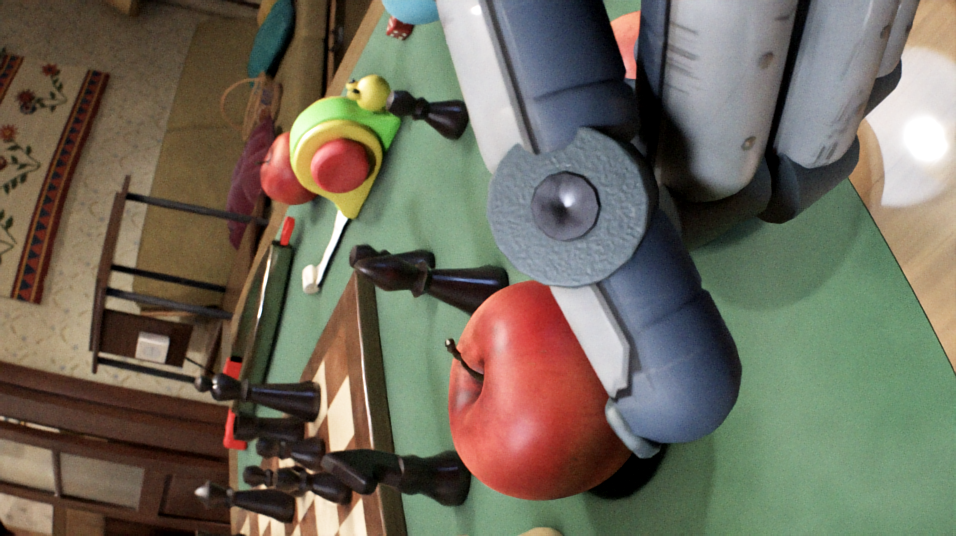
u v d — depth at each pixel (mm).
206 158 2841
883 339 181
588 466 228
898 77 118
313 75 2620
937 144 175
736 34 75
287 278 703
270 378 711
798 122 99
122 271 1997
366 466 322
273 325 705
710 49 77
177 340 1793
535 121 78
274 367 703
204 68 3178
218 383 473
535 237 80
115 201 1732
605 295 81
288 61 2881
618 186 78
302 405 502
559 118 77
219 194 2738
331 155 490
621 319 81
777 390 208
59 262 2628
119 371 2553
